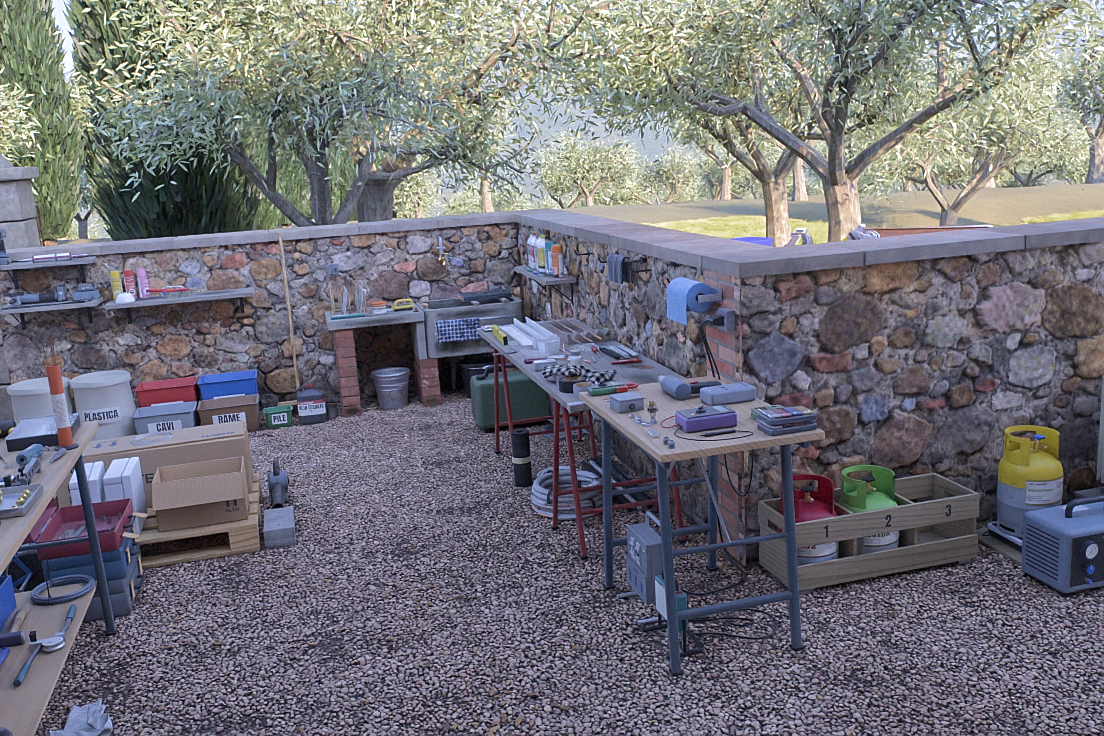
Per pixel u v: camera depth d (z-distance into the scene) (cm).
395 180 1086.9
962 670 331.9
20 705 301.8
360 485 556.2
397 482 556.9
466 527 483.4
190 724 328.1
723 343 415.7
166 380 706.8
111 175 991.4
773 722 308.8
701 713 316.5
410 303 709.7
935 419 434.0
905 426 428.8
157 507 452.2
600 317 582.5
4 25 2341.4
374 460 598.3
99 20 942.3
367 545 468.1
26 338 681.9
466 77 928.1
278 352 729.6
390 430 661.4
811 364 410.5
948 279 420.7
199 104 782.3
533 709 323.8
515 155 1024.3
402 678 347.7
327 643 378.2
